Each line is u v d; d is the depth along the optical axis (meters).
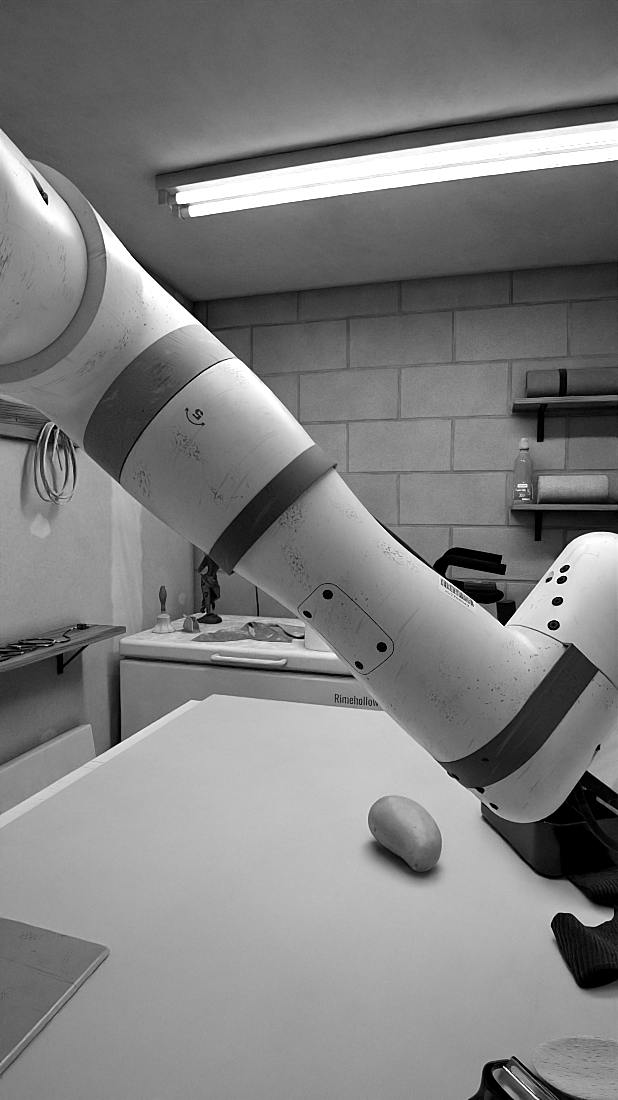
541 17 1.024
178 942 0.582
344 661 0.419
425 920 0.617
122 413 0.374
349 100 1.261
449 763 0.408
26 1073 0.433
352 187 1.491
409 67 1.159
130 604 2.127
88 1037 0.468
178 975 0.538
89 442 0.397
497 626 0.411
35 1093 0.417
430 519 2.297
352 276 2.239
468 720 0.385
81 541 1.857
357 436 2.357
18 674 1.608
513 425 2.193
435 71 1.169
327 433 2.390
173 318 0.391
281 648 1.844
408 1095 0.421
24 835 0.775
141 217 1.783
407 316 2.276
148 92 1.233
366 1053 0.457
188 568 2.543
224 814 0.842
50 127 1.344
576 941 0.553
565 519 2.162
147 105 1.275
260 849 0.753
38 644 1.549
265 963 0.555
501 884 0.679
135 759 1.029
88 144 1.413
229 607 2.553
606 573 0.426
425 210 1.736
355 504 0.410
